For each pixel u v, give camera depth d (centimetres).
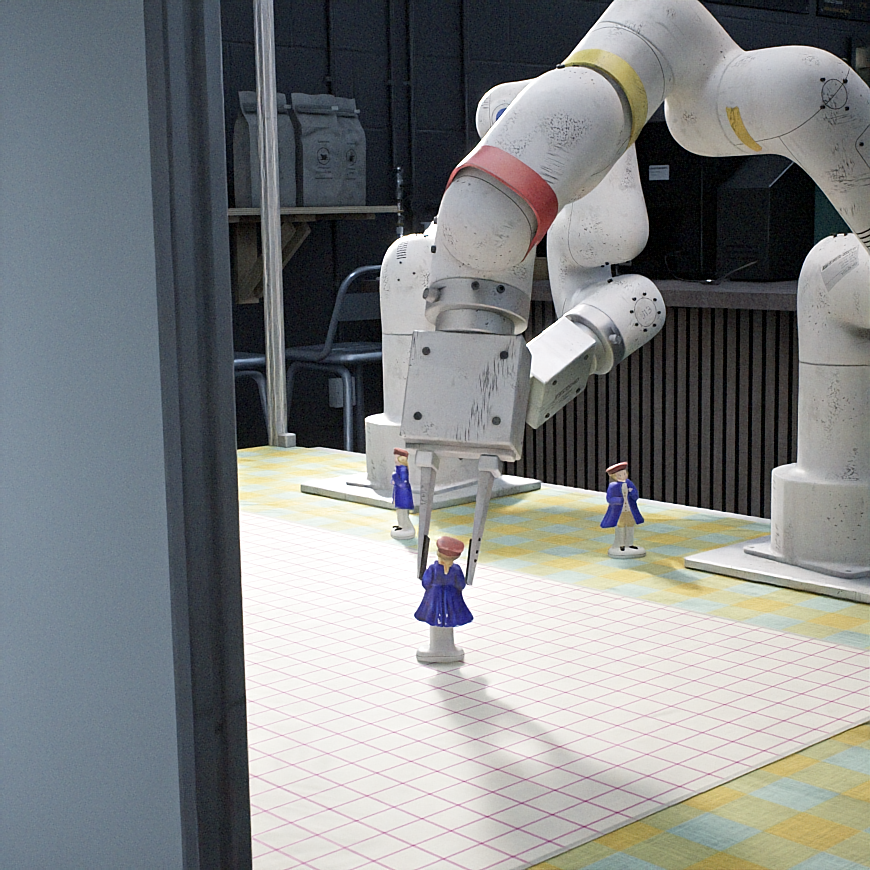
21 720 53.2
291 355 407.1
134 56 43.2
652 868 74.7
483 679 104.9
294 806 83.1
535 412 160.1
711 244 424.6
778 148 115.1
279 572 137.4
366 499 168.4
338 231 456.5
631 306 162.8
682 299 378.0
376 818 81.3
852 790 84.0
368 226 467.1
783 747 90.7
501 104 163.2
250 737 94.2
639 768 87.7
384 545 147.6
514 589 129.6
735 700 99.4
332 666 108.6
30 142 48.1
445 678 105.3
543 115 108.6
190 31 44.1
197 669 45.8
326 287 458.1
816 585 126.1
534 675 105.6
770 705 98.3
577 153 108.4
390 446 170.6
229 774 47.1
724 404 399.7
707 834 78.6
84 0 44.8
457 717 97.2
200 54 44.0
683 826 79.6
